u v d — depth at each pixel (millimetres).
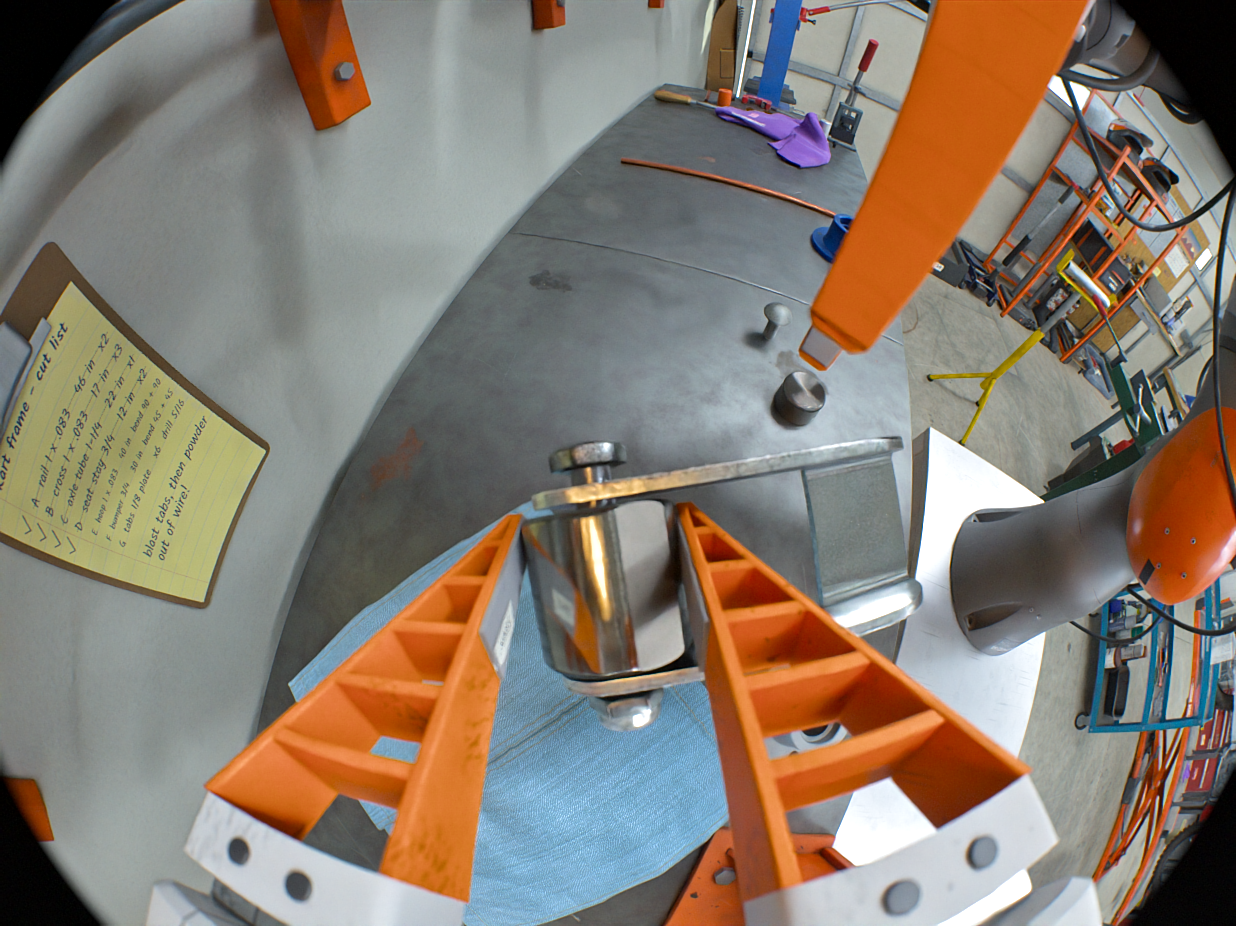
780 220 513
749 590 79
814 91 1603
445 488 347
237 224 159
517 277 448
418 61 215
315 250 240
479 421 372
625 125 649
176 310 140
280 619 304
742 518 339
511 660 290
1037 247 1537
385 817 224
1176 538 97
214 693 209
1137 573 149
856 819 329
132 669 122
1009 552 361
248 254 180
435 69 238
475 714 57
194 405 173
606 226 489
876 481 112
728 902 198
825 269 472
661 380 391
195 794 151
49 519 62
